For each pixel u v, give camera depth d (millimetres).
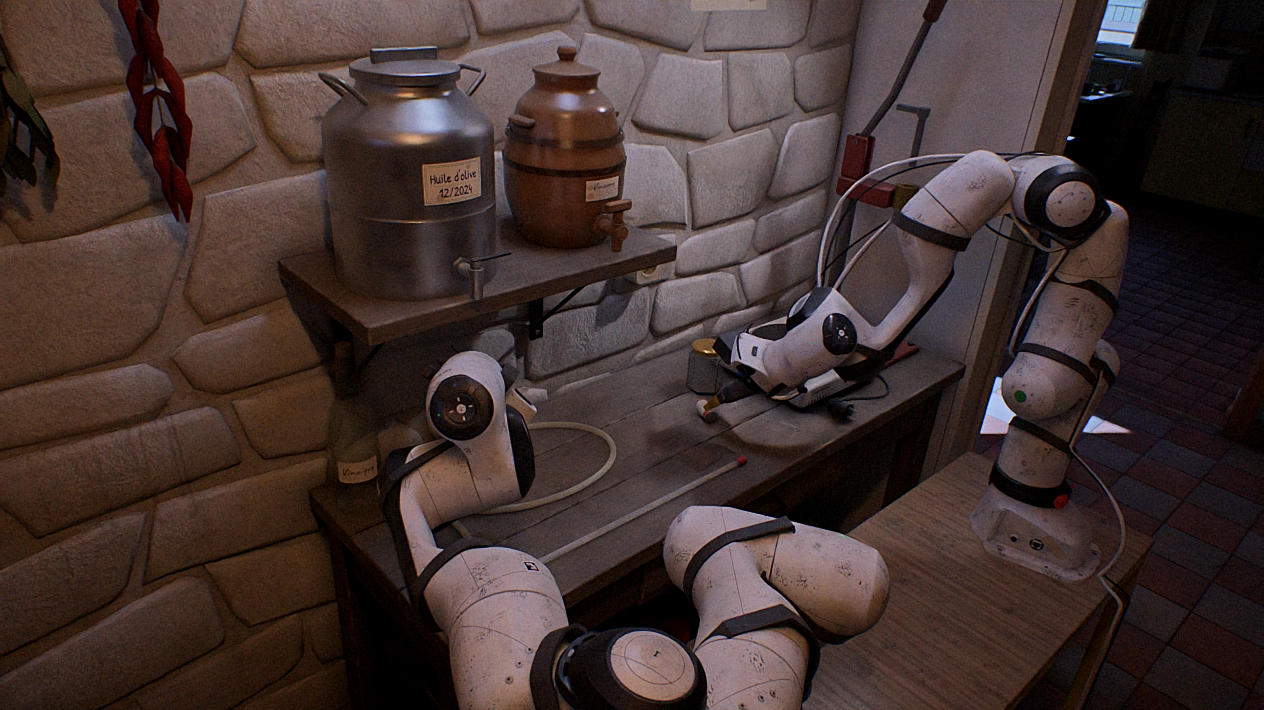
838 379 1669
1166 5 6280
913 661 1285
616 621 1508
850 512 2300
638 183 1592
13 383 1013
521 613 729
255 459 1275
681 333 1871
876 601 895
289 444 1293
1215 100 5873
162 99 1006
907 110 1692
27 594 1115
